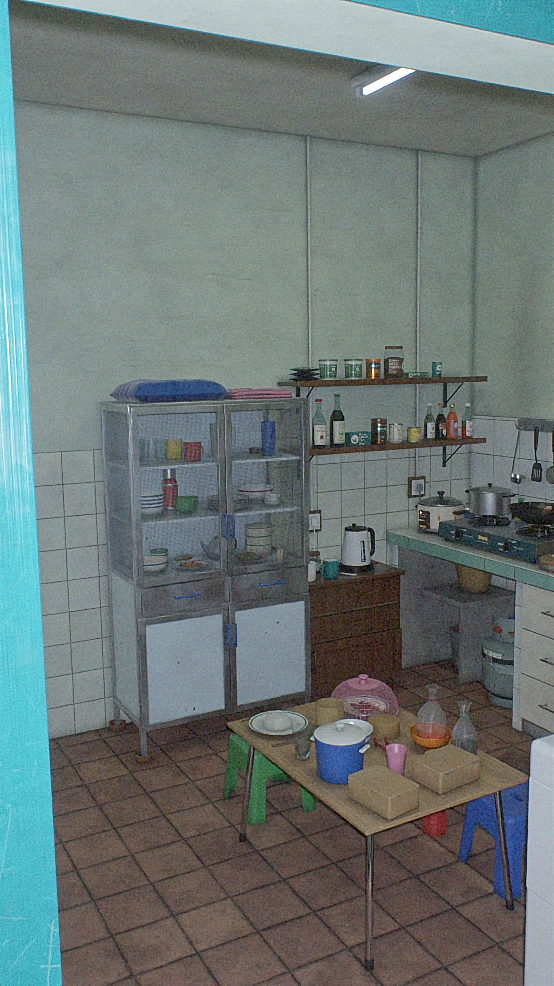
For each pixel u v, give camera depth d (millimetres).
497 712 4289
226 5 920
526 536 4109
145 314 4036
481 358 4910
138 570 3677
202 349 4190
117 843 3161
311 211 4378
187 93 3604
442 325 4846
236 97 3668
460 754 2678
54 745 3994
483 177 4779
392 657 4530
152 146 3957
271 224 4282
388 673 4523
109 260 3927
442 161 4715
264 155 4221
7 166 772
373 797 2468
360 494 4719
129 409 3597
